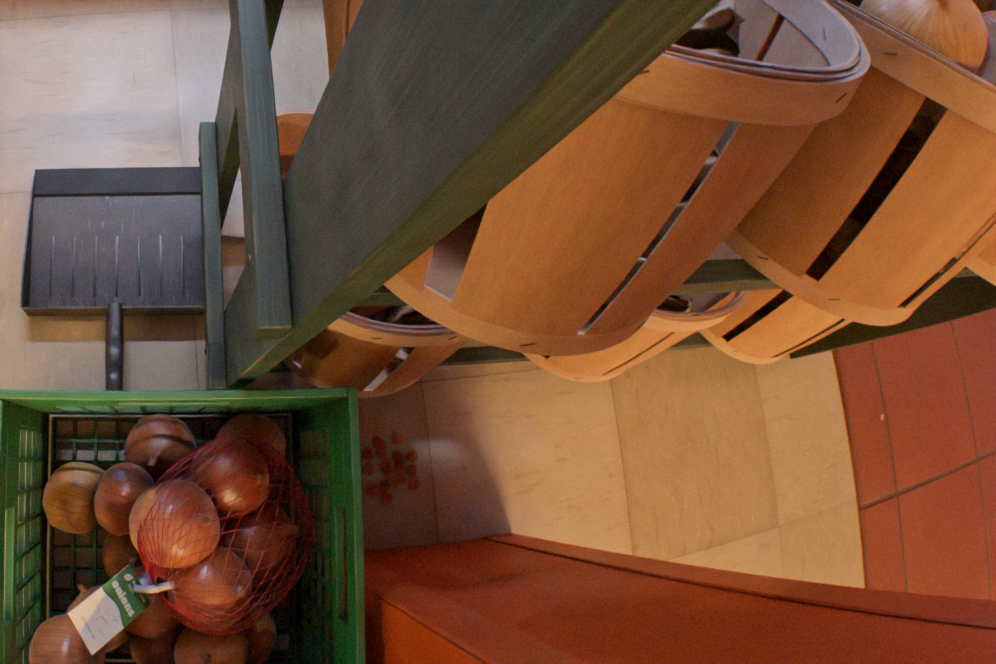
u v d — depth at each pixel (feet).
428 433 2.725
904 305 1.123
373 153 0.700
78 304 2.912
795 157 1.145
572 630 1.201
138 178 3.088
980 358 2.655
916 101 0.856
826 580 2.389
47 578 2.568
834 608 0.910
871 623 0.780
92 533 2.625
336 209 0.857
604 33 0.310
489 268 1.080
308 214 1.020
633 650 1.007
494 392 2.770
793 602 1.017
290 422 2.754
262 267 1.171
